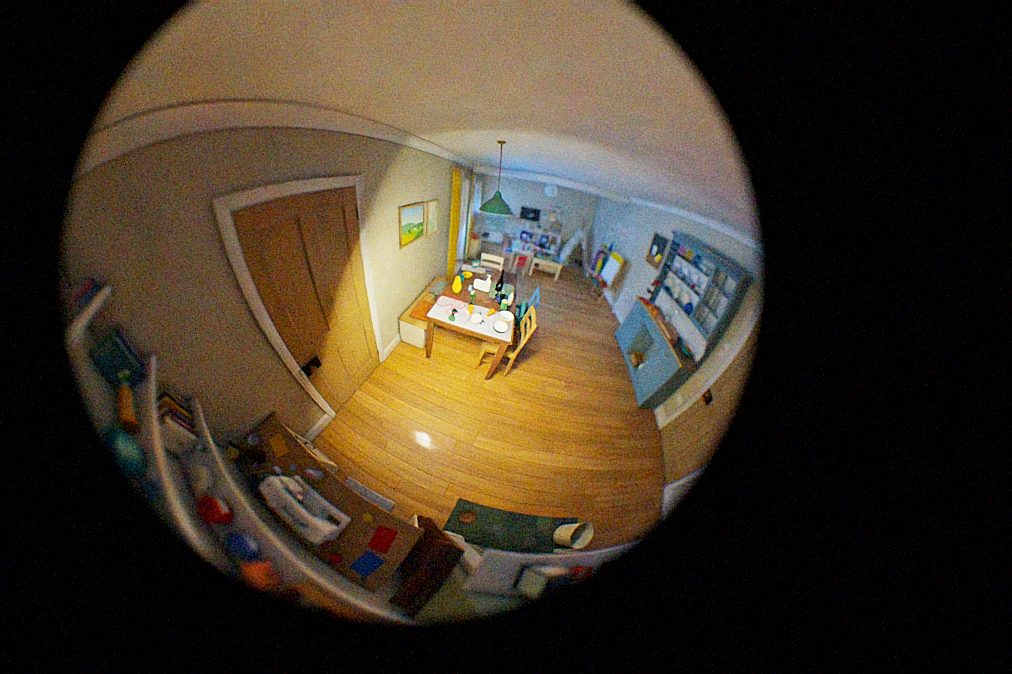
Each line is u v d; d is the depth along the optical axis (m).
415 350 2.336
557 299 3.175
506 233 5.889
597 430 0.965
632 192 1.647
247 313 0.725
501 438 1.248
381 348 2.050
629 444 0.609
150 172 0.187
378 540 0.297
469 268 2.784
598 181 2.031
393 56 0.348
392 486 0.926
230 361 0.637
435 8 0.143
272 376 0.883
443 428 1.421
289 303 0.967
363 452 1.194
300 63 0.292
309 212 0.945
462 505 0.740
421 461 1.138
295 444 0.720
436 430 1.407
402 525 0.385
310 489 0.475
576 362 1.842
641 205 1.864
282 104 0.511
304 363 1.117
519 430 1.279
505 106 0.662
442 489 0.893
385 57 0.351
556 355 2.025
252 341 0.759
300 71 0.335
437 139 1.622
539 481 0.767
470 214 4.138
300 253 0.972
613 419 0.971
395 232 1.793
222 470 0.217
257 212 0.679
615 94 0.210
